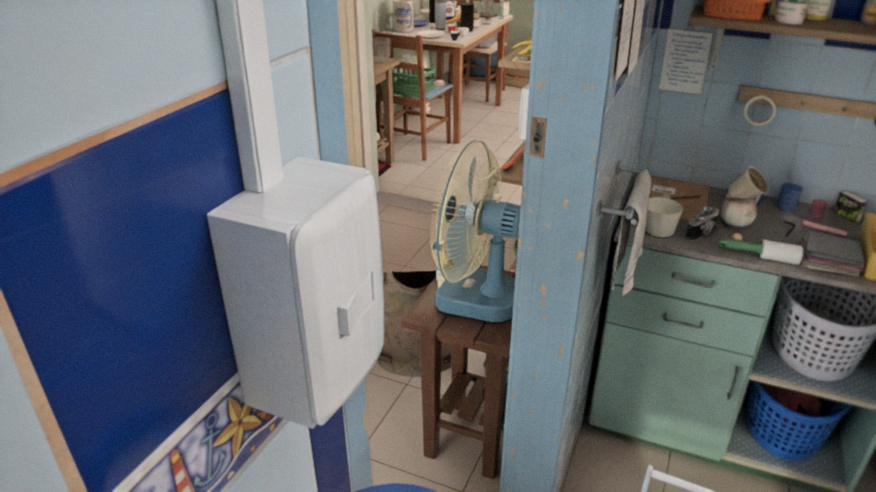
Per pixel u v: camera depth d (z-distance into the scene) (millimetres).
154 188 268
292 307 306
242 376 348
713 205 2140
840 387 1957
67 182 229
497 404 2041
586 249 1528
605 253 1939
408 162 4595
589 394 2433
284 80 335
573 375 1813
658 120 2243
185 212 288
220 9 278
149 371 287
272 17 315
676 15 2066
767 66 2025
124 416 278
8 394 223
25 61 205
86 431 260
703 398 2098
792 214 2085
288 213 301
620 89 1534
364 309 353
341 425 482
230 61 289
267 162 317
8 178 209
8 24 198
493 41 5732
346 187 323
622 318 2084
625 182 2071
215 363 330
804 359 1988
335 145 394
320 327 314
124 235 258
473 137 5015
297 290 299
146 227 268
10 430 227
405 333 2563
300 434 426
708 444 2173
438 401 2189
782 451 2150
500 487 2013
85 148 234
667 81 2164
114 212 251
